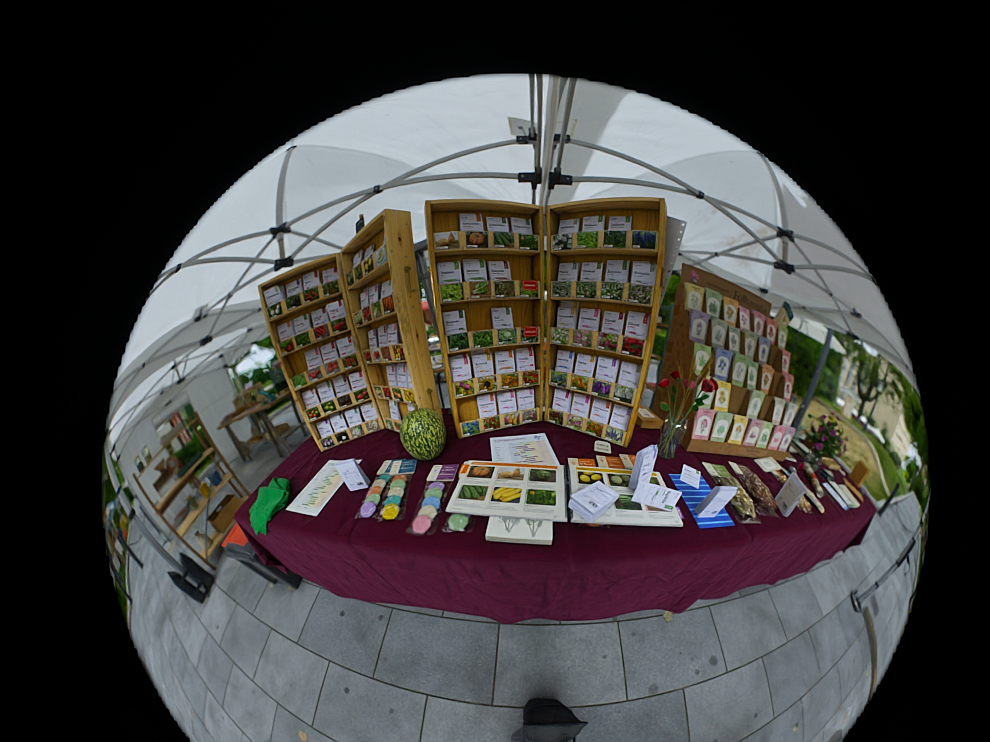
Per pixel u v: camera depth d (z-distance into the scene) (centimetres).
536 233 46.1
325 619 92.2
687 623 87.8
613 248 39.5
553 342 69.9
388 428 96.9
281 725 39.2
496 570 51.4
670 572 52.1
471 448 79.4
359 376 80.4
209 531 128.0
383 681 73.6
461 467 67.1
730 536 45.6
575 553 47.3
